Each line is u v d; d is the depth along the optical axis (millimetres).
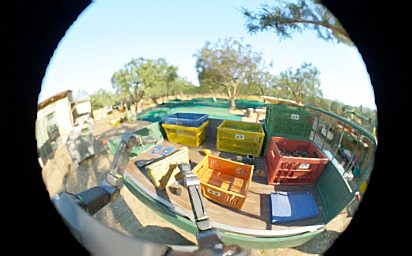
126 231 513
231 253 60
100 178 1126
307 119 706
